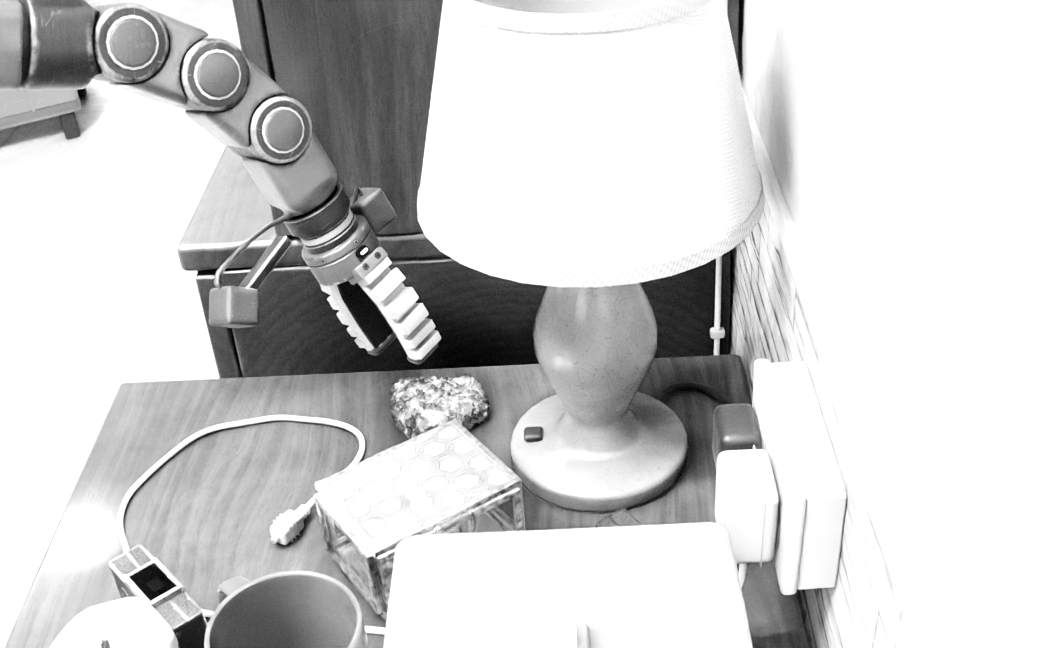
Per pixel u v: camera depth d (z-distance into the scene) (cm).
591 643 54.8
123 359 228.2
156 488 85.6
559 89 62.3
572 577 58.4
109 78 70.2
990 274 38.5
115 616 65.9
